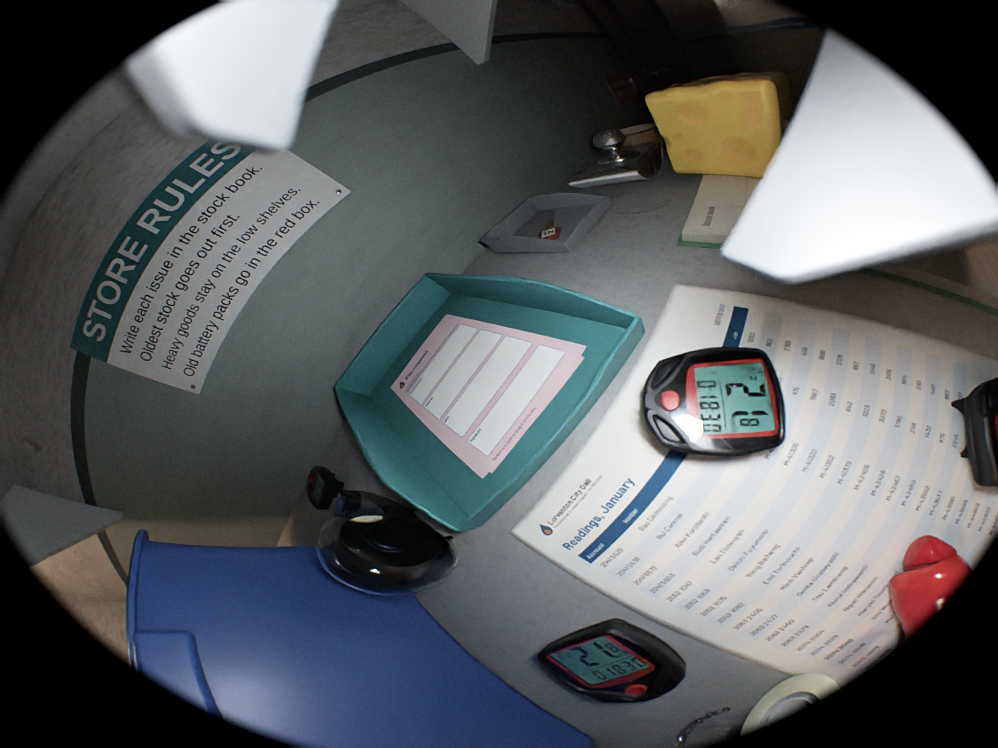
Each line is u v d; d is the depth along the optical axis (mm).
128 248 70
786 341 82
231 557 65
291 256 177
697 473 83
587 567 81
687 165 139
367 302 248
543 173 290
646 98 88
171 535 131
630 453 104
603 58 176
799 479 55
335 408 275
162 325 117
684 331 117
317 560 102
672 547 69
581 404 114
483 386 166
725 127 78
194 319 138
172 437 144
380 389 243
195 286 128
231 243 134
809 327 76
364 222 203
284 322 201
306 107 93
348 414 180
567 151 289
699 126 91
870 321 54
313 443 270
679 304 125
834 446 52
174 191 74
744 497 66
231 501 204
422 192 218
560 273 193
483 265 268
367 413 204
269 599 53
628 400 118
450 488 140
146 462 120
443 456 156
